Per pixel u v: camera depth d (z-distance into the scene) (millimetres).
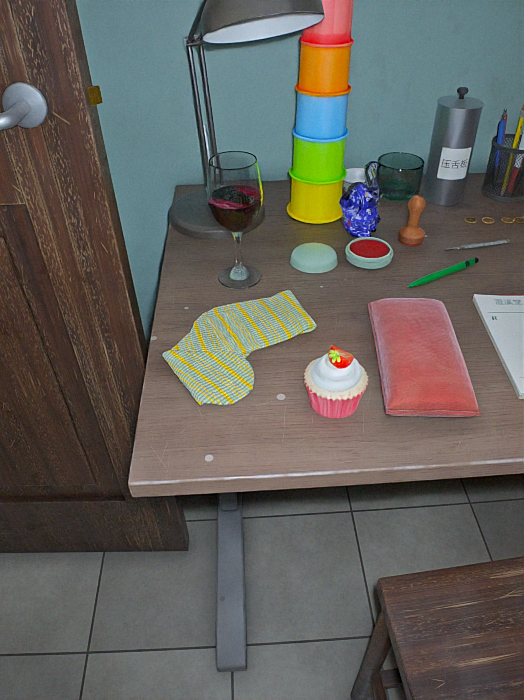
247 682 1033
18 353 839
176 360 640
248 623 1120
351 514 1311
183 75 921
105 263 726
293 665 1055
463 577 716
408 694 621
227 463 542
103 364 849
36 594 1177
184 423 584
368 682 905
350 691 1015
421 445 551
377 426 573
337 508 1325
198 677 1042
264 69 921
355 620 1118
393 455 543
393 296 750
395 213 936
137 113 960
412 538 1256
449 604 689
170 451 555
